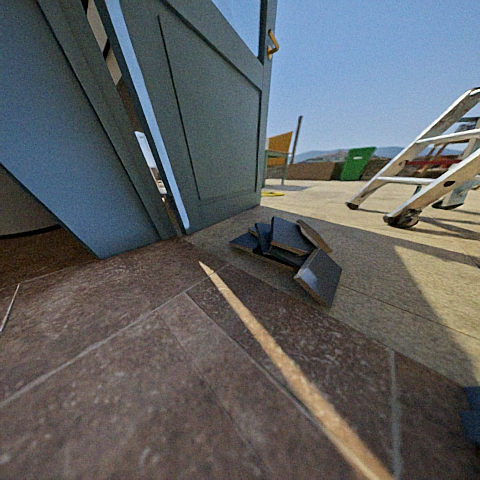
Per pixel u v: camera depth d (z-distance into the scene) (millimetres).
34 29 265
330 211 1031
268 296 347
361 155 3034
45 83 295
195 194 644
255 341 256
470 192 1630
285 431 167
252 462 150
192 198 625
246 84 658
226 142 677
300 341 255
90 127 362
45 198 361
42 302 346
